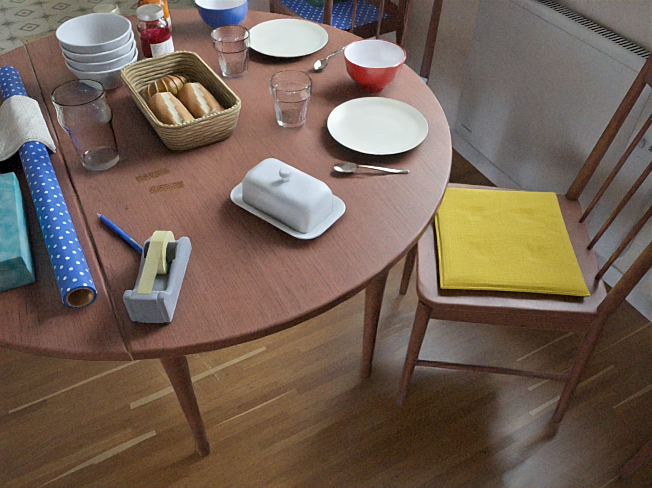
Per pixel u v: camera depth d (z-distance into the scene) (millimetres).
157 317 789
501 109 1906
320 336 1692
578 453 1453
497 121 1944
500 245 1284
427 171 1050
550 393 1571
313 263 885
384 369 1616
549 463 1433
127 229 931
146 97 1197
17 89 1149
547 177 1822
